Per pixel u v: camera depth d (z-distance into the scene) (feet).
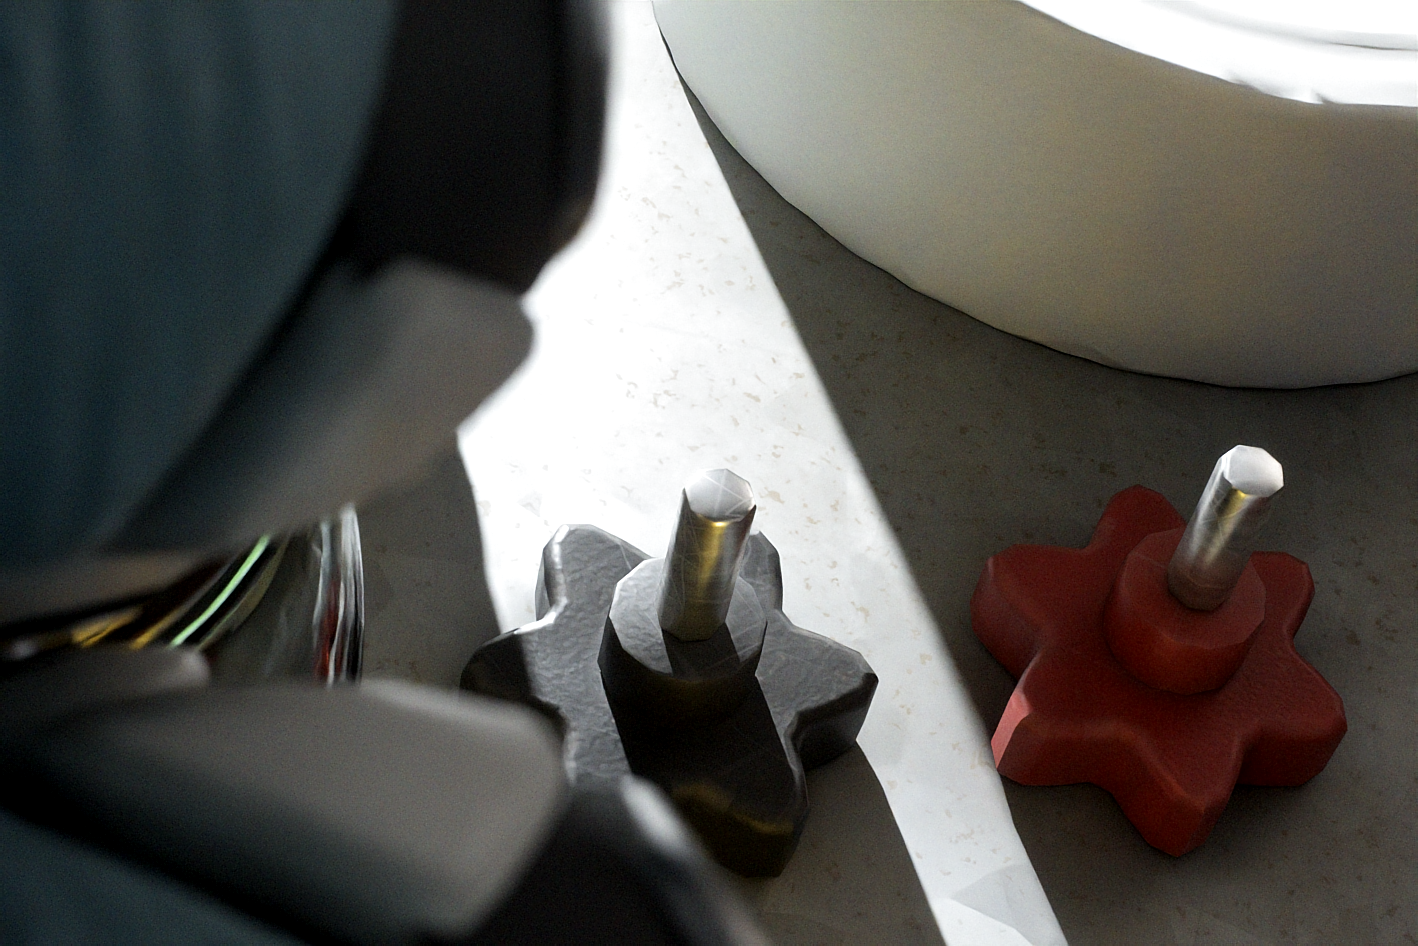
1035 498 1.177
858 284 1.235
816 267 1.237
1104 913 1.055
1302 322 1.201
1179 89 1.100
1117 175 1.143
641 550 1.074
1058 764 1.069
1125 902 1.060
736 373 1.191
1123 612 1.062
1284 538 1.186
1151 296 1.190
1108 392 1.221
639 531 1.131
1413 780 1.118
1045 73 1.118
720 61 1.254
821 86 1.198
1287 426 1.227
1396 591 1.179
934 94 1.156
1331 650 1.153
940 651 1.119
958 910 1.046
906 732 1.092
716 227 1.242
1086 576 1.100
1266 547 1.181
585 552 1.066
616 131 1.269
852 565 1.138
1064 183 1.155
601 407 1.168
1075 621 1.085
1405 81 1.115
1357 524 1.198
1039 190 1.163
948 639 1.123
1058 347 1.227
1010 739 1.064
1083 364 1.229
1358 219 1.151
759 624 1.018
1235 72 1.101
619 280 1.213
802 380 1.195
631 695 1.015
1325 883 1.080
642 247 1.227
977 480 1.177
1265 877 1.077
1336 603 1.169
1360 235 1.159
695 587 0.980
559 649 1.037
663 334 1.198
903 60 1.155
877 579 1.136
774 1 1.197
